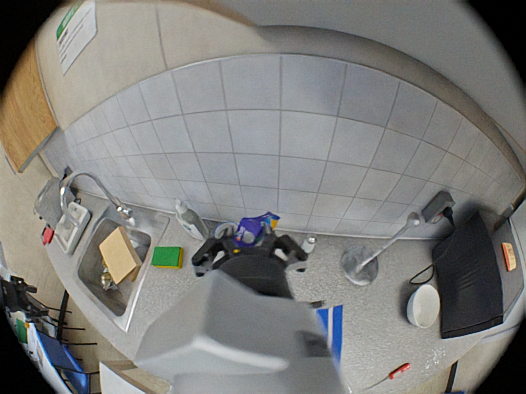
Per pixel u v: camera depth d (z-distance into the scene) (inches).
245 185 16.54
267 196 17.31
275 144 12.32
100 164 17.74
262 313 2.25
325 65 7.11
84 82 7.02
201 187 17.97
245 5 2.54
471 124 4.95
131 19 3.85
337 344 12.00
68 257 16.38
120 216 23.84
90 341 22.20
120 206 21.32
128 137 13.24
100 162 17.34
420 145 8.94
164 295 15.91
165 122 11.72
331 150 11.76
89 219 23.31
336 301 15.43
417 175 11.11
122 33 4.60
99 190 25.31
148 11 3.83
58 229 17.39
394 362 8.40
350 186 14.16
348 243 20.15
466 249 9.37
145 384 19.42
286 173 14.44
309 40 6.19
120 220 23.23
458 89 4.01
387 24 2.01
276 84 8.69
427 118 7.11
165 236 21.54
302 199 16.75
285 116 10.38
